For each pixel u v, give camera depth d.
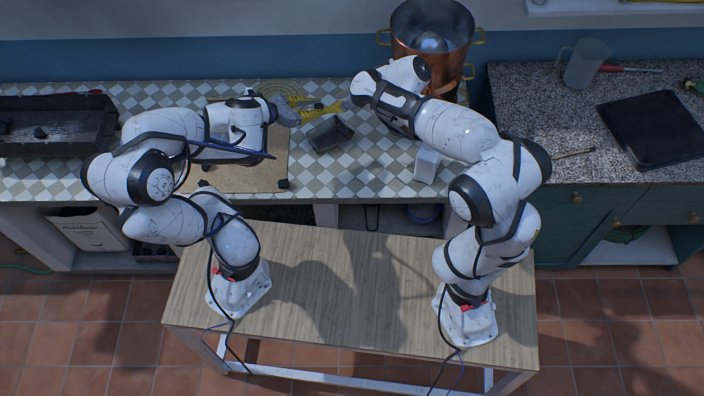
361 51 1.935
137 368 2.264
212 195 1.349
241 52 1.943
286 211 2.511
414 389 2.052
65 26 1.843
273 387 2.205
